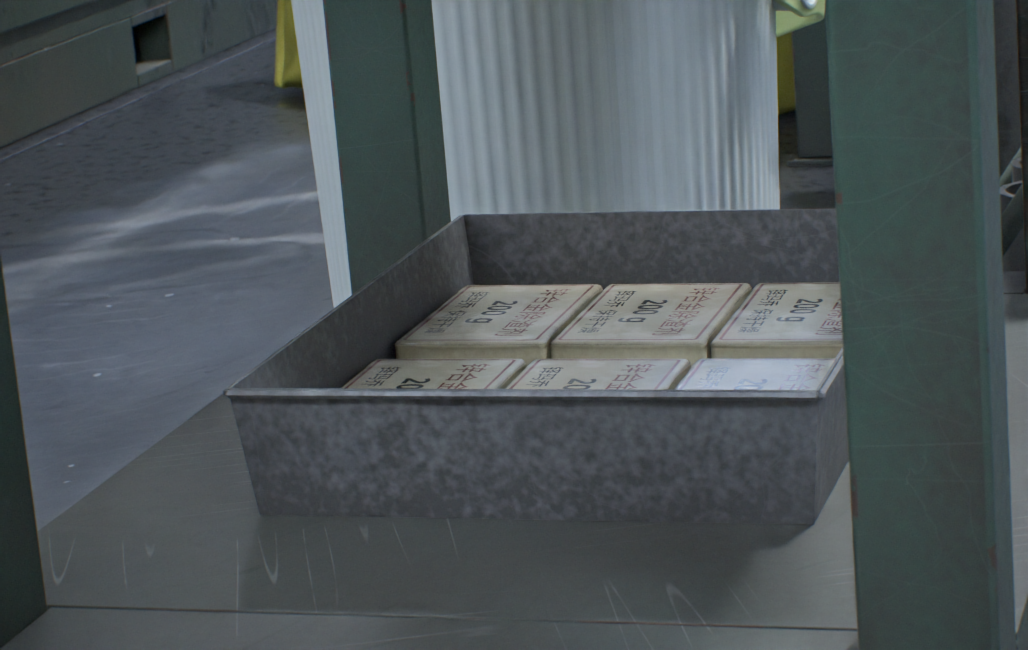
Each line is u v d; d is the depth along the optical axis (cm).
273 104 350.0
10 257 271.2
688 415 111.6
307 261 258.7
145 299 248.6
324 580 110.0
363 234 156.0
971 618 93.4
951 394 91.5
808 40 281.2
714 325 133.0
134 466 127.8
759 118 177.0
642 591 105.8
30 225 286.1
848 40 89.3
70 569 113.9
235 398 117.3
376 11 152.2
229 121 339.9
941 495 92.5
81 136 337.8
